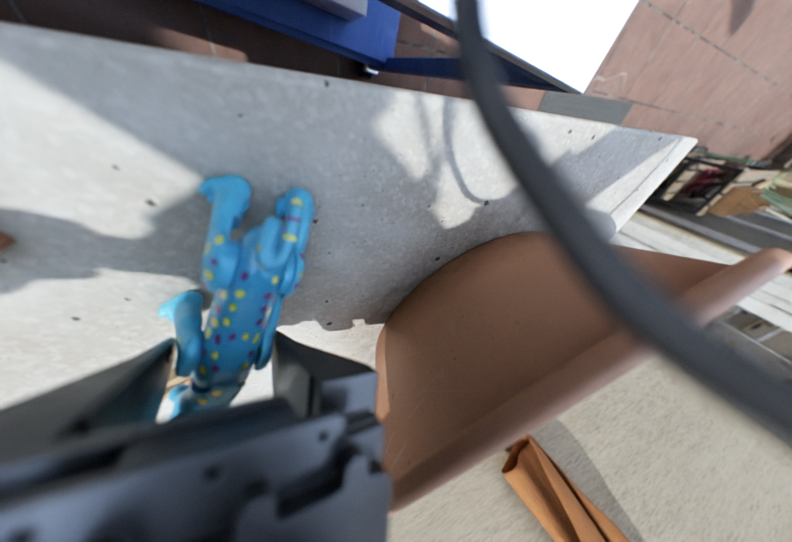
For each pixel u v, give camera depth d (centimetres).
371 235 15.5
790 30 142.8
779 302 119.0
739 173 130.6
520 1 16.4
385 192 13.8
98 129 7.8
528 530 34.1
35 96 6.9
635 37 101.9
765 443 49.0
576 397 8.3
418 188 14.6
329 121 10.3
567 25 18.8
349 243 15.2
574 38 19.7
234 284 8.4
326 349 22.4
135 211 9.6
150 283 11.7
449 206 16.7
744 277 9.5
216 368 9.4
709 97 154.1
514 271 16.3
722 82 149.2
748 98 175.5
